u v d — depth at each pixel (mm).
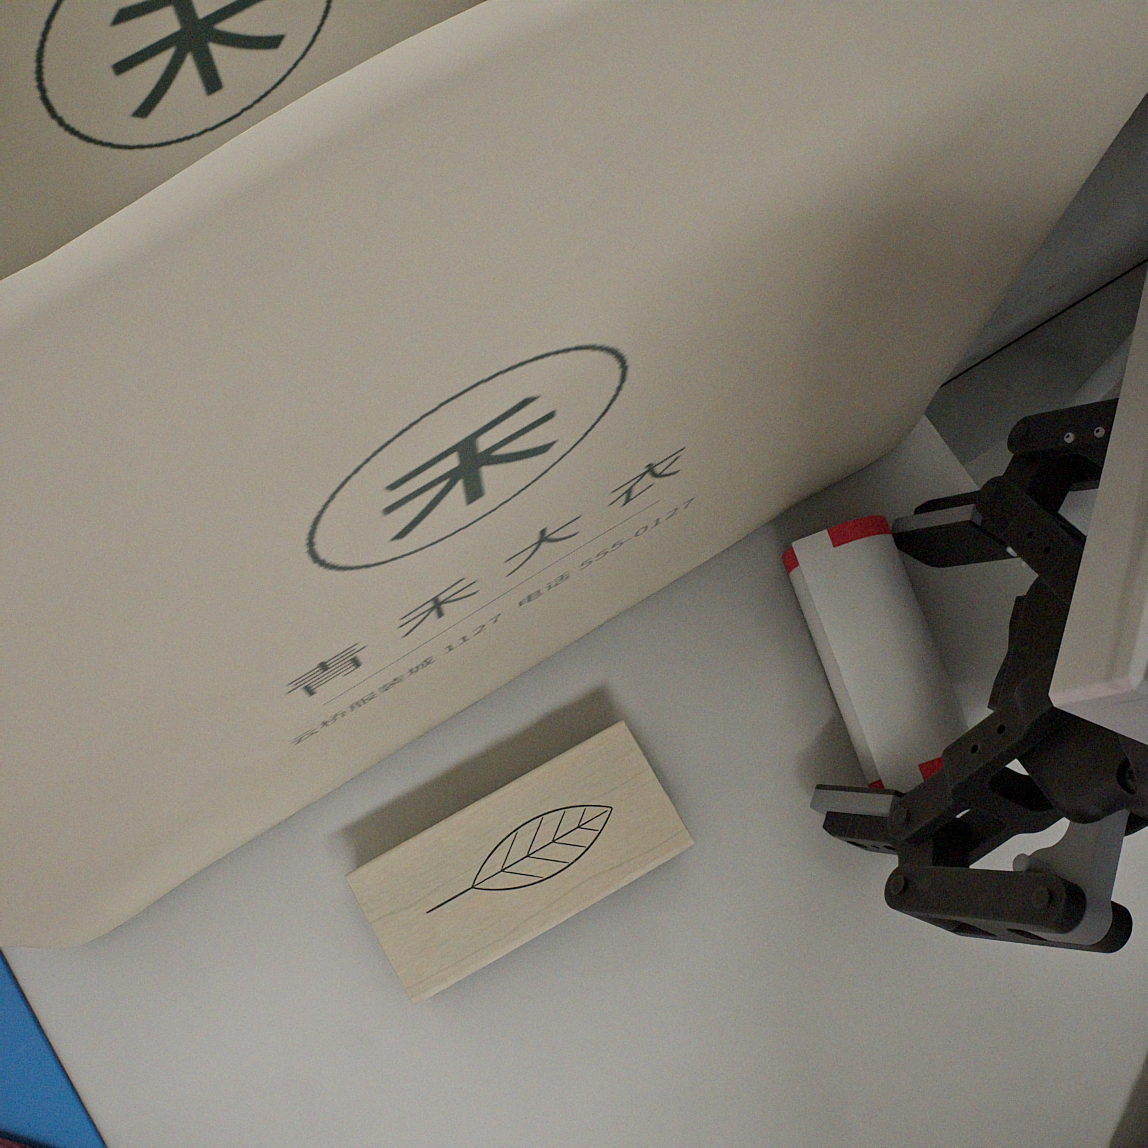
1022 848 395
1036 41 194
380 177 128
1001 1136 374
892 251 247
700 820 394
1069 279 1150
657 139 154
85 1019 373
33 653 180
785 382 285
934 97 191
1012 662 332
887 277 260
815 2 145
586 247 170
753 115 163
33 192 249
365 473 194
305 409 164
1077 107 226
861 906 389
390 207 134
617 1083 374
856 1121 374
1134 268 1278
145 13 225
